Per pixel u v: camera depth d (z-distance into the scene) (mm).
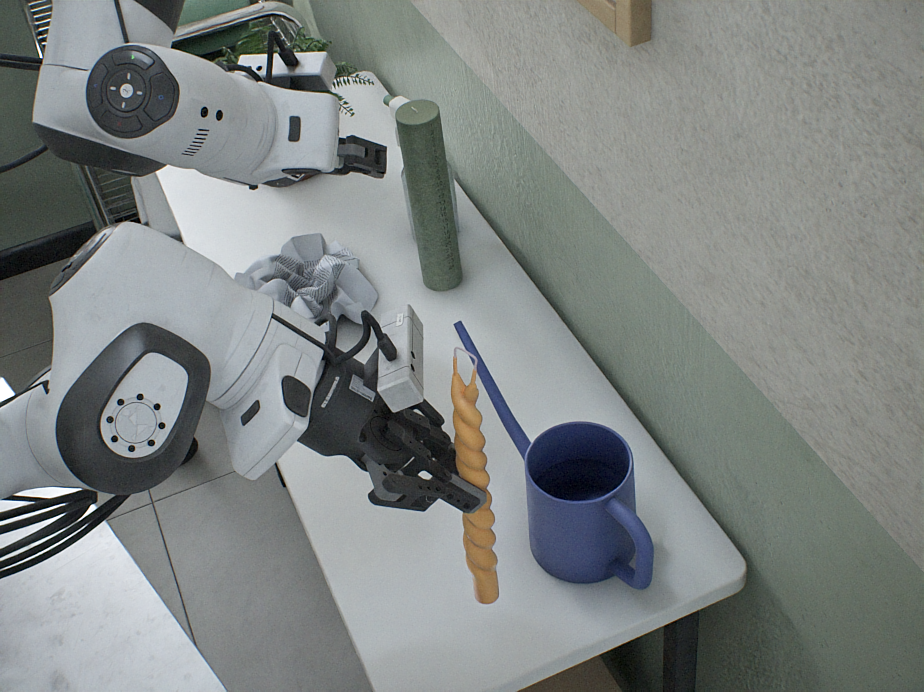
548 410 1335
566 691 1577
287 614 2133
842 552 986
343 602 1178
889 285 789
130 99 873
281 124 989
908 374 805
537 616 1142
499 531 1220
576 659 1120
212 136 915
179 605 2174
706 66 915
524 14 1232
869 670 1016
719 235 994
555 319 1441
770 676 1236
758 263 948
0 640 1284
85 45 929
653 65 998
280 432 795
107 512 861
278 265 1481
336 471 1304
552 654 1111
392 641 1140
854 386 876
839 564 999
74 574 1338
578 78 1158
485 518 959
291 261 1514
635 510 1152
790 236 887
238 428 827
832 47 756
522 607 1151
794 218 872
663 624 1144
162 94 870
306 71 1058
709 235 1012
